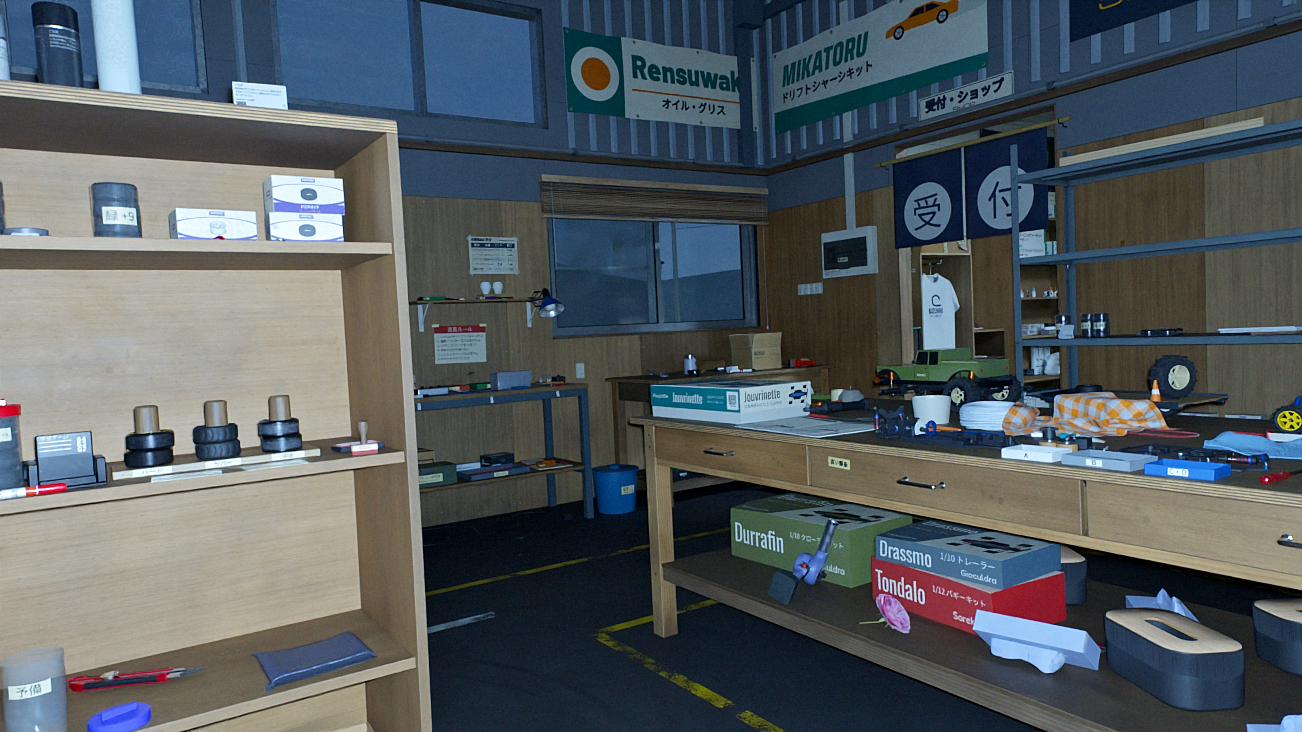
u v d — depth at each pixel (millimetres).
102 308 1510
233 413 1621
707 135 5785
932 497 1926
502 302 4969
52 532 1475
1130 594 2378
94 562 1508
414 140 4702
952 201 4764
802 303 5856
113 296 1518
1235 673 1684
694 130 5736
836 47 5418
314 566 1702
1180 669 1689
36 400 1462
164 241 1261
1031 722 1775
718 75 5795
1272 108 3556
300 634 1615
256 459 1401
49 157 1469
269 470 1339
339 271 1723
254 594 1644
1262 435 1837
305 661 1468
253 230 1440
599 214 5277
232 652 1542
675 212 5581
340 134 1423
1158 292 3949
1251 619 2166
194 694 1366
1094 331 3850
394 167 1428
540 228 5120
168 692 1381
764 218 5993
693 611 3139
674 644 2824
